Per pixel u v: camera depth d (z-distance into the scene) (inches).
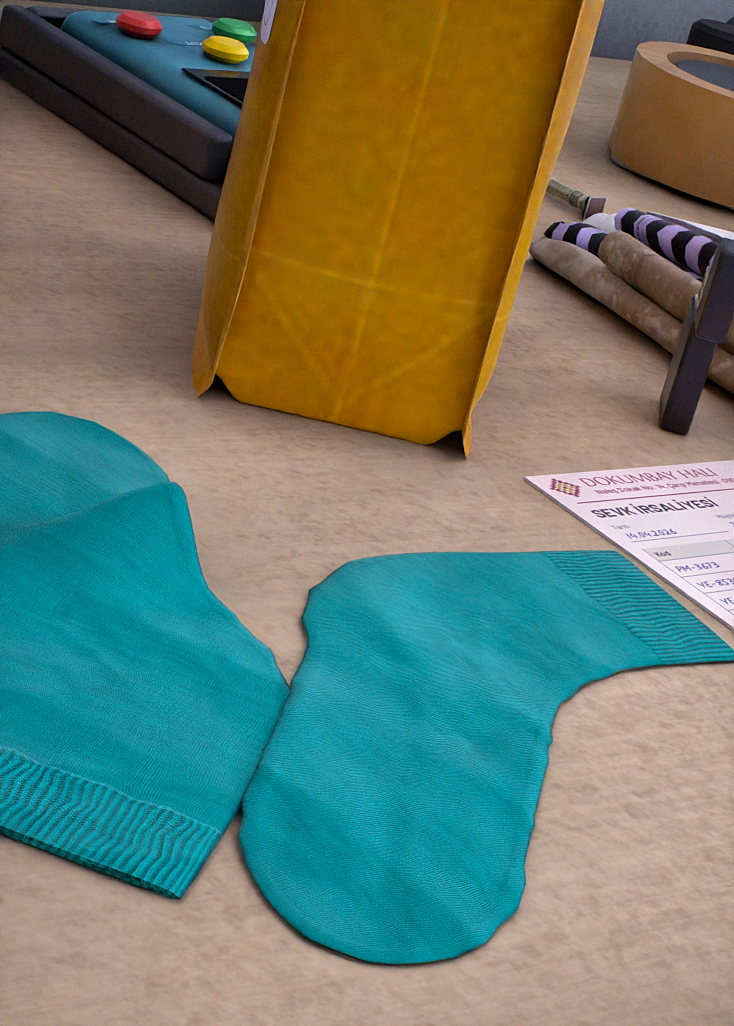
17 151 33.39
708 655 23.44
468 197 25.59
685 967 18.16
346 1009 16.53
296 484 24.92
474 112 25.15
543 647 22.58
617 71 49.77
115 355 27.02
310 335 26.13
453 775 19.84
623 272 32.95
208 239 31.86
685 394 29.22
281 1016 16.26
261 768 19.07
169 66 34.55
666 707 22.28
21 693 19.24
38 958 16.15
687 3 51.77
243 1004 16.28
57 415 24.77
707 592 24.99
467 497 25.80
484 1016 16.88
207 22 37.69
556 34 24.92
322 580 22.92
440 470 26.33
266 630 21.63
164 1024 15.84
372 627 22.03
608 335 32.50
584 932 18.26
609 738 21.40
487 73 24.96
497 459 27.08
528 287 33.61
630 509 26.61
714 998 17.85
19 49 36.16
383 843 18.55
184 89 34.01
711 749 21.71
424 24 24.68
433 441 26.86
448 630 22.40
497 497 26.03
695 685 22.89
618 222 34.76
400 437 26.84
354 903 17.64
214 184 32.68
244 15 45.29
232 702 20.01
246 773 19.02
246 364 26.41
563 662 22.40
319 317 26.03
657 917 18.74
